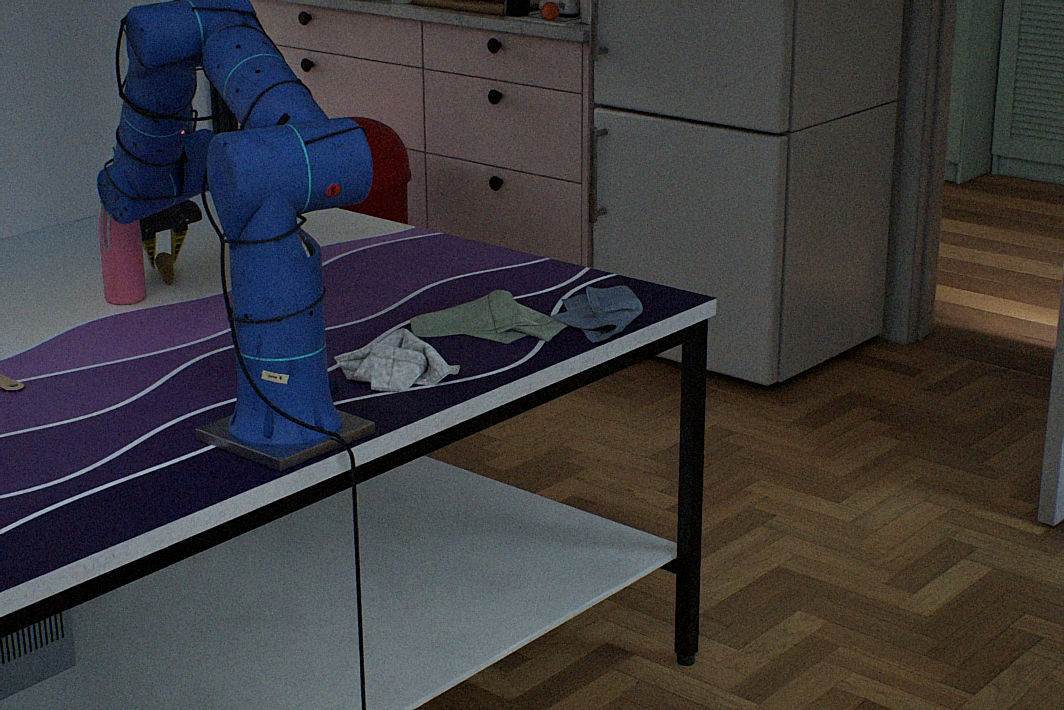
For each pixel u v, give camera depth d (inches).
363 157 92.24
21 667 108.61
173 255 127.25
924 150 189.07
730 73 172.78
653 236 184.59
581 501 156.98
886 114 186.13
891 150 188.66
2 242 134.52
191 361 108.96
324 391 95.51
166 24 100.45
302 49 213.61
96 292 122.43
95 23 137.80
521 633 115.63
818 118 175.85
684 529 125.77
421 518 132.55
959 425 173.51
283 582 122.72
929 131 188.99
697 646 129.52
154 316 117.36
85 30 137.24
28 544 84.58
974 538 149.39
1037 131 263.34
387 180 197.29
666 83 178.25
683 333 119.01
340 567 124.87
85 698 108.16
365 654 113.12
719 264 179.83
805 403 179.37
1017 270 222.73
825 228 181.64
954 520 152.80
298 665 111.83
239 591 121.48
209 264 128.70
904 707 123.73
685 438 123.47
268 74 95.79
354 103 209.92
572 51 185.68
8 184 134.94
